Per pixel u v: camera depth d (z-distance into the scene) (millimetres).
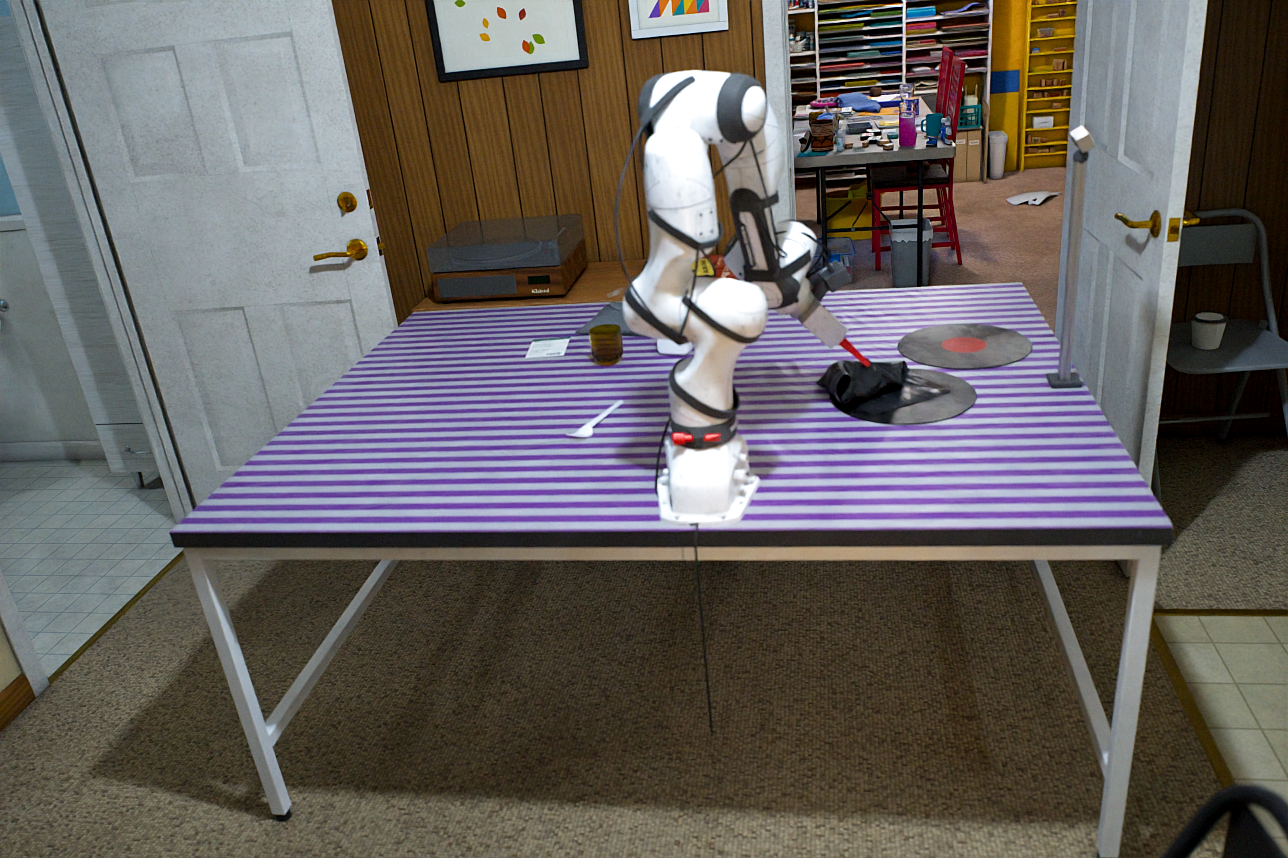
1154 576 1602
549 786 2208
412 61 3281
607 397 2267
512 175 3388
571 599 2869
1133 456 2572
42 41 2843
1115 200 2631
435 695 2536
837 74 7288
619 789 2178
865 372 2074
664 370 2383
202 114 2841
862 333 2474
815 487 1786
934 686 2375
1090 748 2142
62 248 3406
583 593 2891
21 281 3883
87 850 2166
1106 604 2590
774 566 2916
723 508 1712
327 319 3064
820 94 7218
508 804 2171
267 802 2248
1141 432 2505
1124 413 2643
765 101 1557
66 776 2393
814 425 2021
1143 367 2472
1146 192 2399
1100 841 1859
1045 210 6280
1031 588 2688
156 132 2883
